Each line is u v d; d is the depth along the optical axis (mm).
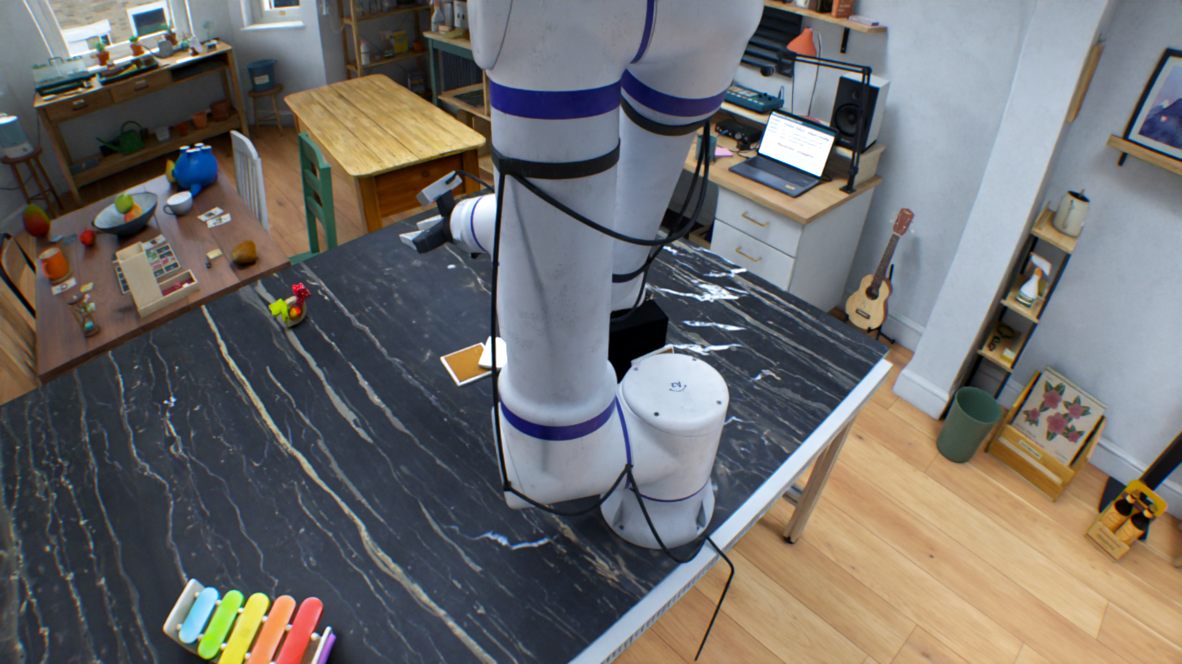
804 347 1419
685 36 529
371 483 1074
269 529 978
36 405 1143
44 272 1624
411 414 1211
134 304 1604
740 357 1383
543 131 553
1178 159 1513
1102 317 1969
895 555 1891
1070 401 2103
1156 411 1899
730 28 531
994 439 2190
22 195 3471
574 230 622
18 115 3418
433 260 1648
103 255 1821
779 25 2515
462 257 1663
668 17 509
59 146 3387
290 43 4297
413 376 1296
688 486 929
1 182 3280
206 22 4037
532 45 504
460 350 1367
